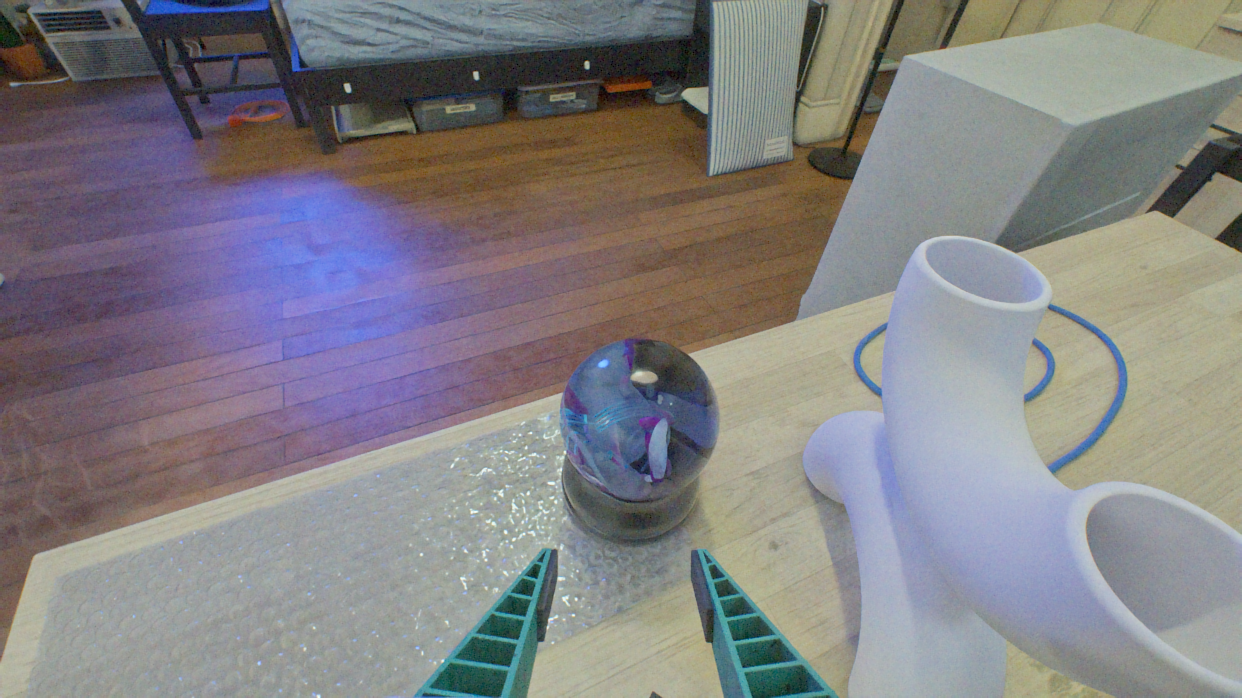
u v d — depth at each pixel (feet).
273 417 4.179
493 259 5.749
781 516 1.236
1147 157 3.877
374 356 4.682
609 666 1.002
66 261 5.332
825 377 1.551
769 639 0.412
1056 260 2.048
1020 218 3.319
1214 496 1.341
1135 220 2.300
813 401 1.485
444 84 7.148
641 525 1.100
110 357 4.507
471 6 6.760
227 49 9.623
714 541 1.185
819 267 4.754
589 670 0.996
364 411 4.268
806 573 1.146
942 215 3.625
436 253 5.766
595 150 7.670
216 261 5.464
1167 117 3.473
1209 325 1.822
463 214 6.324
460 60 7.030
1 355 4.456
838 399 1.495
